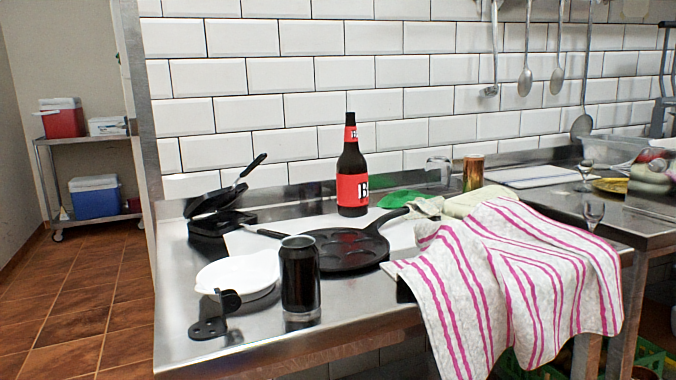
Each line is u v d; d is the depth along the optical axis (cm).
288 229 109.2
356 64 133.1
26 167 374.1
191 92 117.3
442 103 147.6
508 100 157.8
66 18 374.5
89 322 237.8
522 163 164.3
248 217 115.2
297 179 134.1
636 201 105.9
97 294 270.0
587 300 87.9
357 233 102.4
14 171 344.2
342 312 69.9
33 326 236.0
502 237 97.6
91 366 199.9
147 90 113.0
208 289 77.0
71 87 386.7
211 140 122.0
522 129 163.4
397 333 77.4
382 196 137.5
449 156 153.5
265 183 130.5
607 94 175.8
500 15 148.7
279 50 124.0
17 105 372.4
